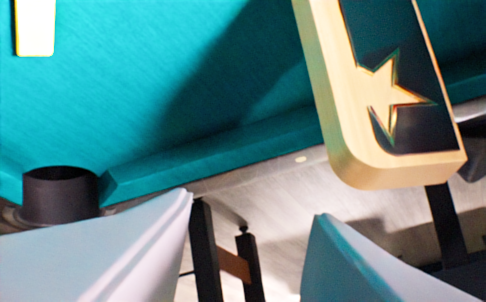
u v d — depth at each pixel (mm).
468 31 674
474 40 692
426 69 469
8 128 710
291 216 3506
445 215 2587
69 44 592
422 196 3561
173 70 660
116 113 720
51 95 665
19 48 563
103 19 567
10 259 51
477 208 3962
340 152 450
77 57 612
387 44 474
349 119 445
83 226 66
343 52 469
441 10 632
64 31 573
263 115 778
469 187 3560
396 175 448
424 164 439
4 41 570
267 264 4325
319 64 477
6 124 702
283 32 629
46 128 724
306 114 760
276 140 751
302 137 752
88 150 789
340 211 3561
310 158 811
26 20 530
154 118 744
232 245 3817
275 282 4830
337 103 450
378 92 458
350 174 454
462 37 683
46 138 745
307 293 95
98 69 637
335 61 465
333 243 84
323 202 3384
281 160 803
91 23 569
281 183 3053
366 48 469
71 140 759
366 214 3685
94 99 686
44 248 56
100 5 549
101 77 650
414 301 59
